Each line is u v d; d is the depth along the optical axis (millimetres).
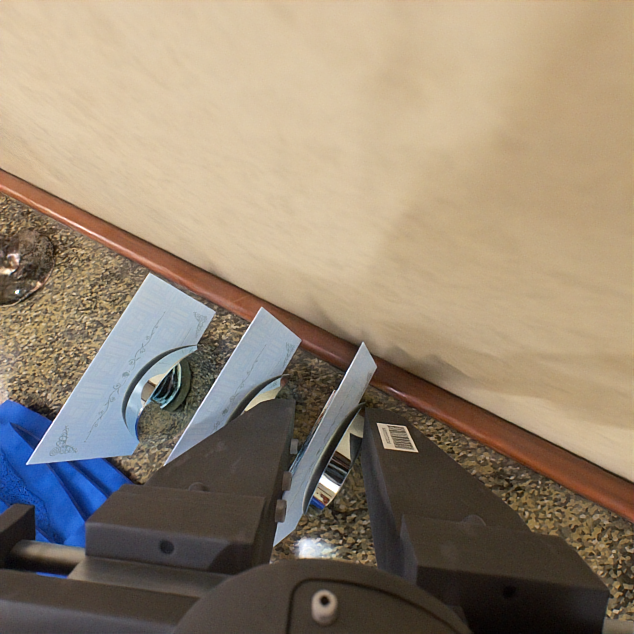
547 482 166
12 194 254
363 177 67
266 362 161
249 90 62
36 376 208
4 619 55
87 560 65
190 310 178
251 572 50
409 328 127
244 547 63
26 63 96
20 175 251
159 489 76
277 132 68
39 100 114
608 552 154
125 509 69
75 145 135
